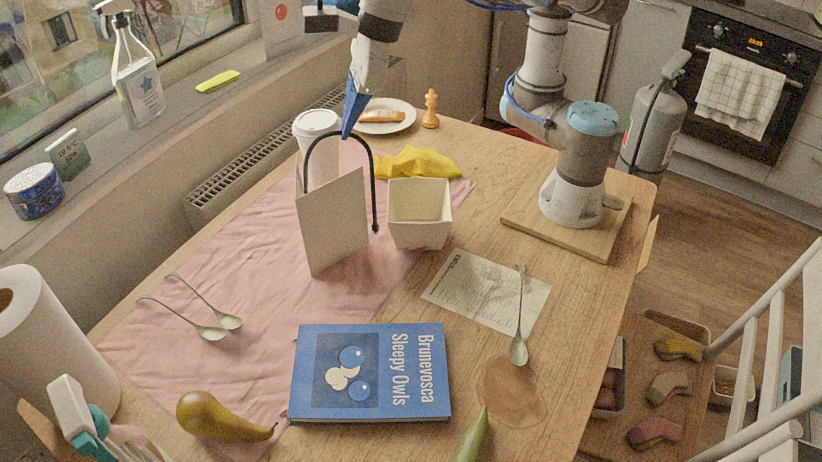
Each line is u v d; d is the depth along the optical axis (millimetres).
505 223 890
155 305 726
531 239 865
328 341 672
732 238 1975
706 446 1280
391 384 627
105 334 676
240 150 1104
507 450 582
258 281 775
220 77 1021
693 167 2258
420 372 642
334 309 740
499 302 759
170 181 939
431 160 978
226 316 716
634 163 1713
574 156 798
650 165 1720
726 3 1681
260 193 942
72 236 750
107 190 764
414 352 665
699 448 1278
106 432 354
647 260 1202
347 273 795
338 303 749
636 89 2115
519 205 912
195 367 649
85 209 730
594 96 2177
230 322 707
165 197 940
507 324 728
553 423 609
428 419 606
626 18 1934
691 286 1766
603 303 761
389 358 657
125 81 803
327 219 739
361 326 694
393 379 633
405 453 577
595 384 652
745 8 1674
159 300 734
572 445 585
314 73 1247
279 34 1096
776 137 1836
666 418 902
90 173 778
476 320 733
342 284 777
